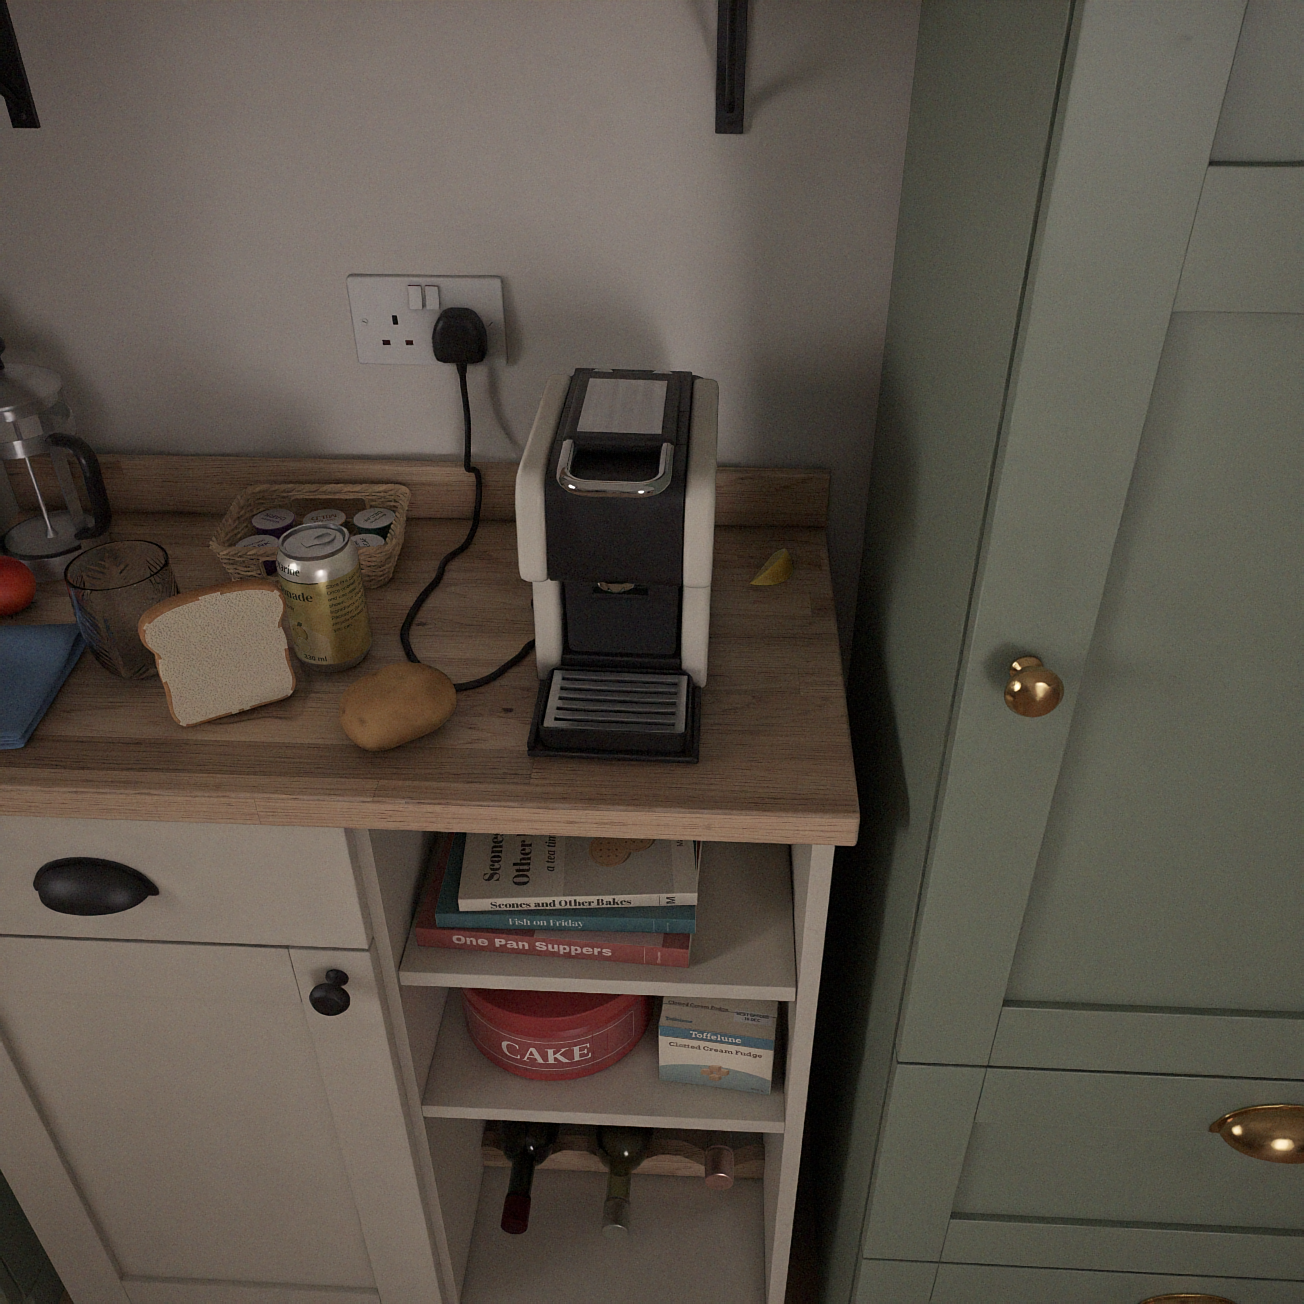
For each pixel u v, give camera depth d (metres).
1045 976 0.907
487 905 1.077
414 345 1.176
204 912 1.013
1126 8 0.534
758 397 1.197
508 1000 1.165
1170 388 0.640
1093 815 0.813
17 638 1.047
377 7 1.017
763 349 1.169
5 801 0.935
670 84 1.038
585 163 1.079
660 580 0.882
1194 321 0.619
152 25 1.034
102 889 0.976
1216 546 0.693
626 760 0.939
